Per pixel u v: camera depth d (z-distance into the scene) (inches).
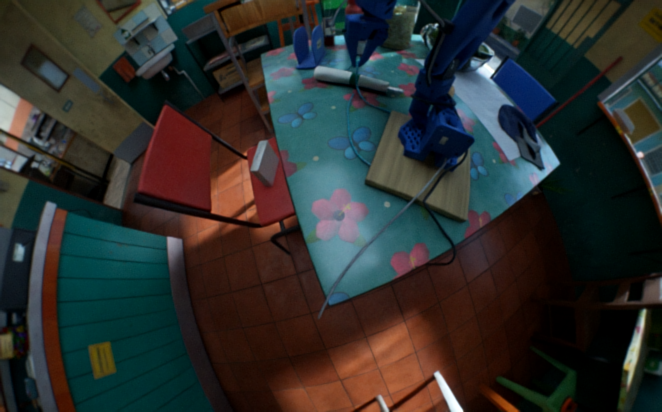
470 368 25.97
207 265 35.61
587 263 23.06
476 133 10.35
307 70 12.92
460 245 36.28
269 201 20.76
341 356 29.56
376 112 10.68
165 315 22.45
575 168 24.74
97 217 27.51
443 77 5.36
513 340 26.64
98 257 11.55
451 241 7.79
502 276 33.02
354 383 27.17
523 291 30.91
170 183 9.49
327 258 7.89
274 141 23.73
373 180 8.40
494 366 24.96
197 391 18.22
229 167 44.23
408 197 8.32
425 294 33.31
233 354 28.71
